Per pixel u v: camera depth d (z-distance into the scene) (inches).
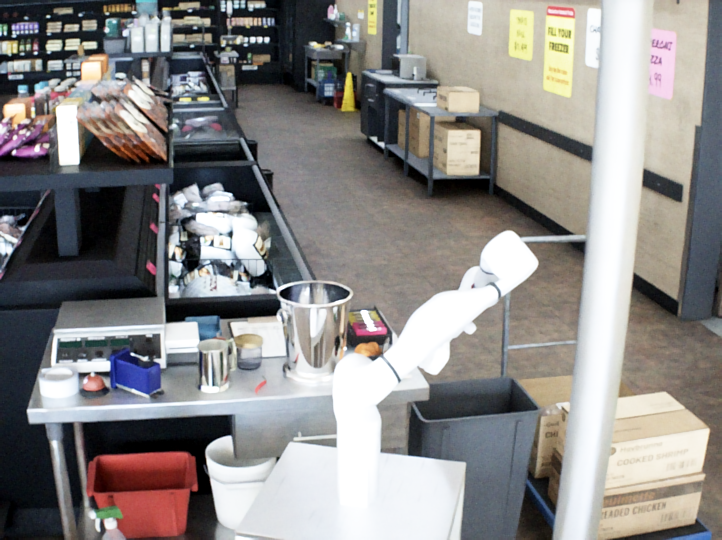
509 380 124.01
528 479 129.35
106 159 123.67
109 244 124.02
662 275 225.14
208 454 115.13
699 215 207.89
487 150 352.75
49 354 104.18
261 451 97.27
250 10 722.52
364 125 451.74
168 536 112.00
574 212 276.76
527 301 228.60
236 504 112.72
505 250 76.42
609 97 20.44
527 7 302.70
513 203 327.76
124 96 143.94
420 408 122.48
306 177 370.85
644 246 233.92
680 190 212.84
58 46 696.37
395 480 81.19
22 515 122.79
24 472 120.71
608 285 21.64
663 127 220.21
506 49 325.43
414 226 298.02
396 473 82.41
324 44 666.25
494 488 116.83
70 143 119.17
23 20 702.58
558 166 286.78
